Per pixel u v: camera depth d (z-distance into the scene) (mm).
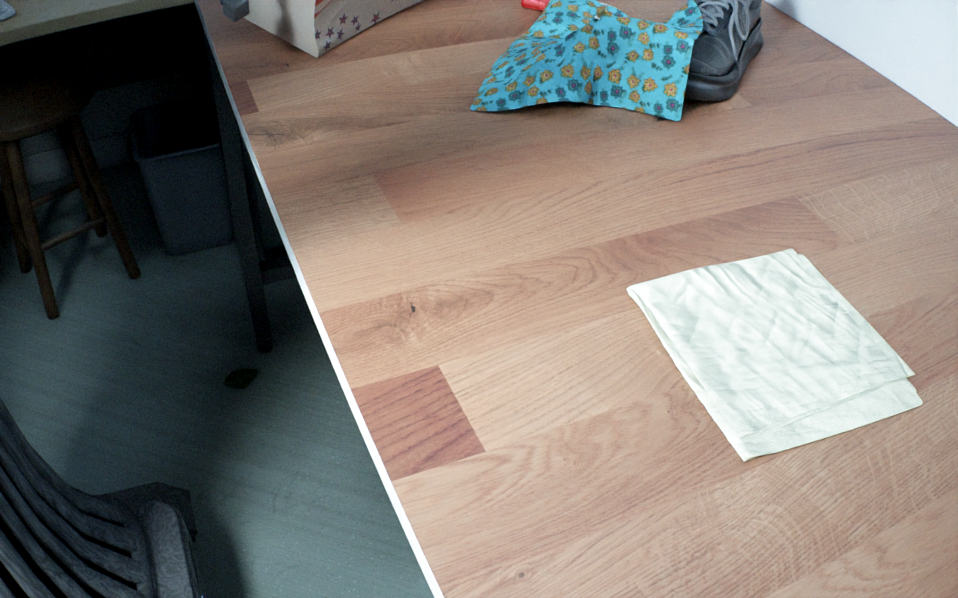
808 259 736
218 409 1616
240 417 1604
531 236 741
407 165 821
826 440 573
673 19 988
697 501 531
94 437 1537
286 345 1762
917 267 737
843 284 711
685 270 715
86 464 1485
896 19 1024
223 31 1071
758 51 1090
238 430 1579
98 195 1738
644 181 819
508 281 692
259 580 1334
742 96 982
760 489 539
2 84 1625
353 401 594
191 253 1986
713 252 736
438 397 592
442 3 1160
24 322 1770
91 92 1608
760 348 638
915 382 620
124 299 1847
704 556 499
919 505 528
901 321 677
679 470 550
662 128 905
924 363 637
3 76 1902
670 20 992
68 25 1321
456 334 642
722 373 615
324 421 1609
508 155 843
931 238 776
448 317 656
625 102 928
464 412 583
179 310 1828
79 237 2019
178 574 1114
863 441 573
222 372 1692
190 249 1974
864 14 1076
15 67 1904
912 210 813
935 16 958
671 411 591
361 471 1523
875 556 497
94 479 1460
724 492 537
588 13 1098
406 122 887
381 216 754
